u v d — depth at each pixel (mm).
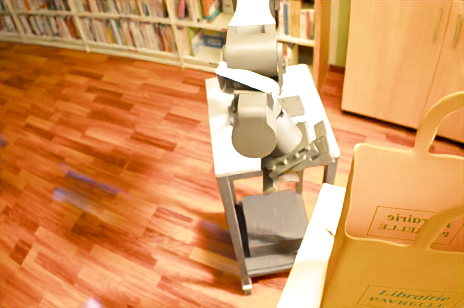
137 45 2617
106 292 1641
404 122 1949
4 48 3209
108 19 2581
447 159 440
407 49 1620
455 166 445
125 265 1726
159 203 1931
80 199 1991
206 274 1668
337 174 1929
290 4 1916
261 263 1449
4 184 2113
